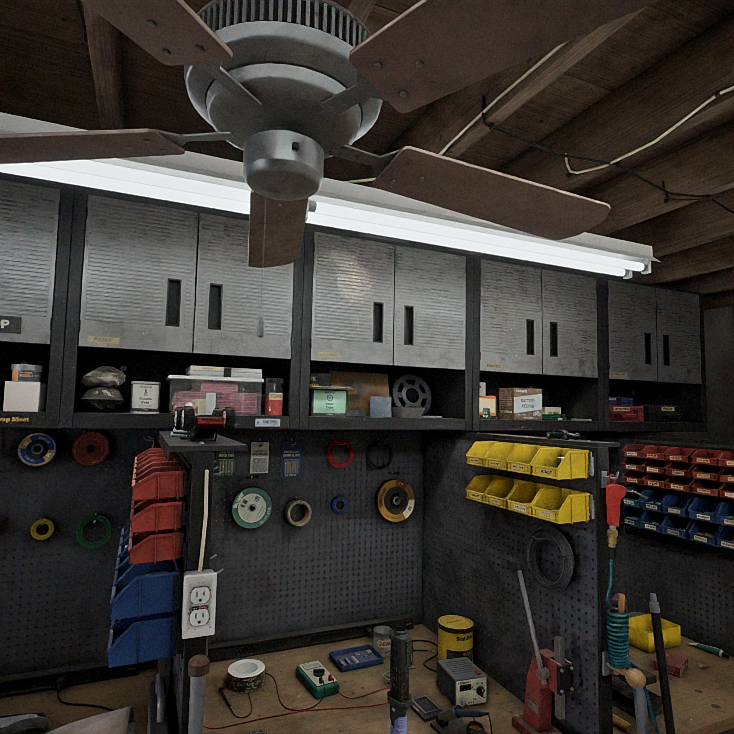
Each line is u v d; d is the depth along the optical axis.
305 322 1.773
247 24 0.592
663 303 2.501
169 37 0.529
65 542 1.718
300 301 1.771
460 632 1.789
